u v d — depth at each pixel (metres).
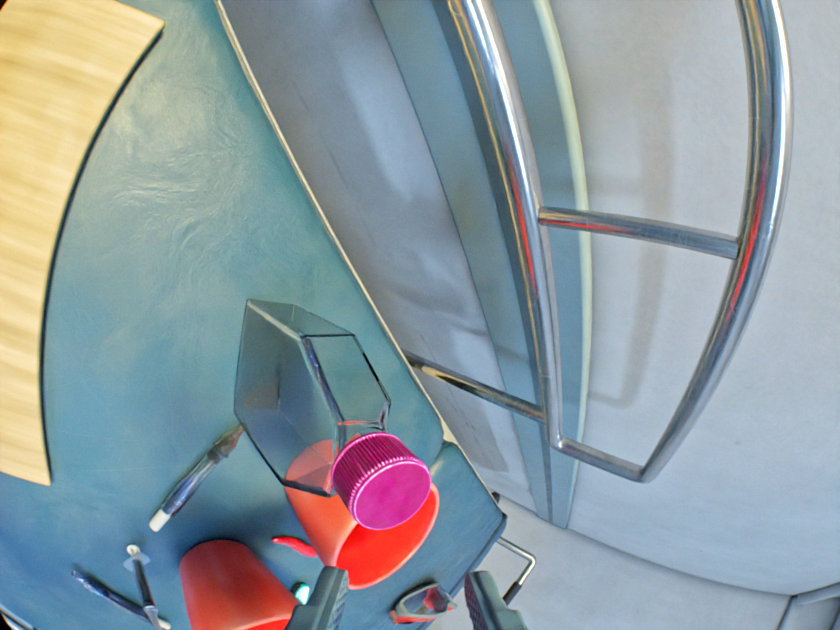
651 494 0.522
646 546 0.788
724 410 0.275
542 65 0.173
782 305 0.164
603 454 0.330
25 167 0.051
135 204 0.120
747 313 0.112
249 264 0.184
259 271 0.190
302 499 0.200
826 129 0.064
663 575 0.834
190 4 0.093
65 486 0.088
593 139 0.209
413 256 0.482
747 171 0.082
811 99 0.062
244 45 0.339
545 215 0.170
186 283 0.154
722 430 0.293
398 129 0.323
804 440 0.188
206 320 0.169
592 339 0.363
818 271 0.121
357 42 0.258
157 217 0.132
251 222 0.178
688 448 0.361
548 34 0.154
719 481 0.349
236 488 0.199
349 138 0.378
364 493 0.093
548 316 0.222
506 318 0.408
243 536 0.206
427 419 0.371
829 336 0.129
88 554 0.089
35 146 0.053
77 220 0.093
